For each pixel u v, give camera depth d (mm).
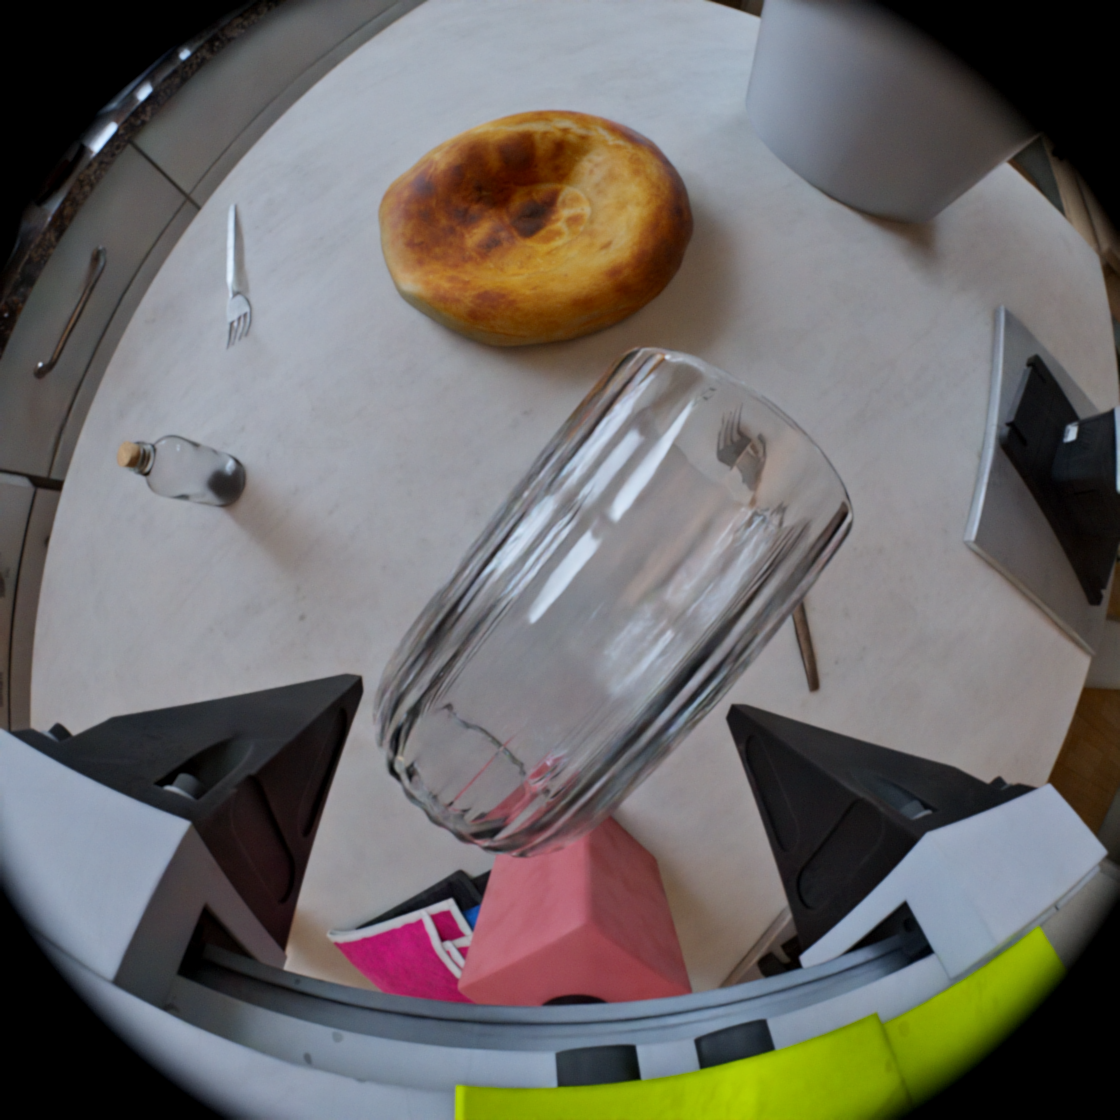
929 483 268
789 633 269
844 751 78
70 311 291
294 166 287
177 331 286
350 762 275
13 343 230
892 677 267
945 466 268
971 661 264
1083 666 259
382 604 276
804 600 269
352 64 290
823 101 186
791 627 269
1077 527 238
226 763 52
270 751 56
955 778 61
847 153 217
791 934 252
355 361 280
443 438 277
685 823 269
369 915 273
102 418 288
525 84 283
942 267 270
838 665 268
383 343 280
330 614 277
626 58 281
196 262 288
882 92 147
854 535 269
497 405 277
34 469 330
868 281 271
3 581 286
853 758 74
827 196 273
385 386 279
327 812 275
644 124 279
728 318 274
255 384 282
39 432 320
